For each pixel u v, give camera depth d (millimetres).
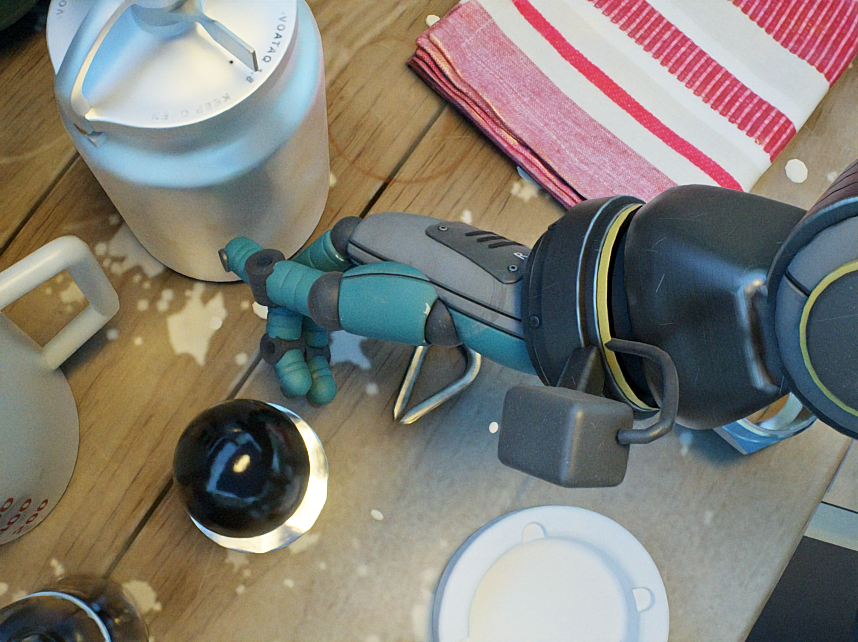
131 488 402
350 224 318
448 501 415
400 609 403
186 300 423
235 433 321
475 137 453
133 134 283
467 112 445
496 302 278
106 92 279
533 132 436
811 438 438
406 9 465
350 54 456
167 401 412
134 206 334
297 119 315
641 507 423
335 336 425
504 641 400
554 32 459
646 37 462
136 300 420
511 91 442
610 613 407
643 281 237
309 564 403
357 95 452
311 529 407
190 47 281
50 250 297
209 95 281
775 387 226
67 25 283
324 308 302
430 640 400
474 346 286
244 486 316
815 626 1016
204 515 324
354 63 455
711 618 415
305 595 400
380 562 407
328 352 363
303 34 317
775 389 227
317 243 326
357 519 410
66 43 282
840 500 1312
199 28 282
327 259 323
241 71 283
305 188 369
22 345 334
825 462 436
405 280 292
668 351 238
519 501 419
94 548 395
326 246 322
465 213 443
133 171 305
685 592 416
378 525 410
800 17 473
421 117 453
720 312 226
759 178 464
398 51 459
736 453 433
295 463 331
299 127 317
